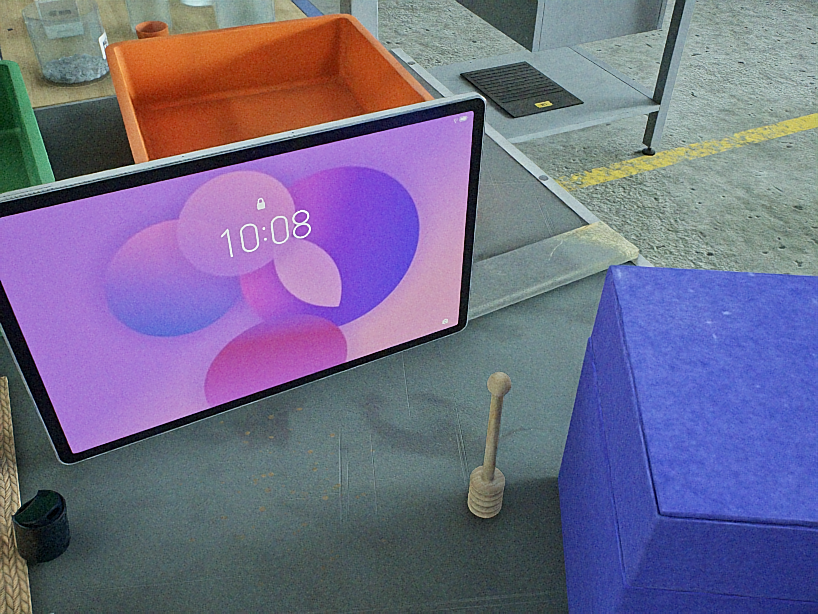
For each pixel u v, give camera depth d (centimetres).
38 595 41.4
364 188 45.8
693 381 31.0
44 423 45.2
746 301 34.9
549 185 74.0
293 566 42.9
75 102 95.4
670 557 27.7
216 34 82.9
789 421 29.4
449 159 47.5
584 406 39.9
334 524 45.0
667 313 34.2
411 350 56.3
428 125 45.2
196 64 83.8
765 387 30.8
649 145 246.3
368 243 48.5
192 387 48.8
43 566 42.7
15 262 38.5
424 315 54.9
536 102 235.7
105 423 47.3
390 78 77.8
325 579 42.4
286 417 51.3
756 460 28.0
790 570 27.6
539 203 71.7
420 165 46.7
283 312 48.6
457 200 49.8
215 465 48.2
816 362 31.9
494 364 55.3
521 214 70.2
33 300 40.2
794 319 33.9
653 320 33.8
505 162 77.4
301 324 49.9
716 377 31.2
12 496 45.7
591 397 38.2
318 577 42.5
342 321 51.5
